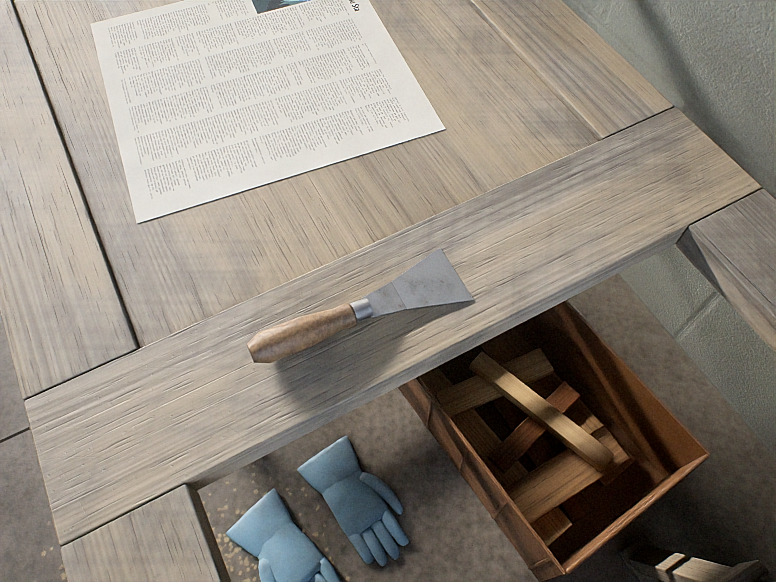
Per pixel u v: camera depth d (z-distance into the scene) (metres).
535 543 1.024
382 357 0.522
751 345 1.171
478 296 0.550
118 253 0.585
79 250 0.580
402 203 0.610
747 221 0.587
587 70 0.693
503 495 1.029
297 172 0.631
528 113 0.669
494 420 1.290
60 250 0.581
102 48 0.729
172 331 0.544
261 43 0.730
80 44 0.734
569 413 1.275
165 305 0.557
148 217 0.605
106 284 0.561
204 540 0.452
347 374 0.515
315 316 0.515
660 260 1.306
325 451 1.248
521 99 0.680
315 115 0.670
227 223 0.601
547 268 0.564
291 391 0.508
